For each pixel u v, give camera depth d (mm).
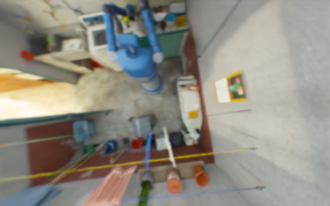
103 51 1539
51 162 1702
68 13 1421
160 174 1132
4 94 2537
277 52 449
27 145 1451
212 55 990
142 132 1546
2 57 1344
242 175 817
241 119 732
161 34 1539
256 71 561
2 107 2527
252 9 530
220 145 1110
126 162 1692
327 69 322
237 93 727
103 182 892
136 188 1102
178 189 937
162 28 1507
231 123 855
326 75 325
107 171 1512
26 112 2495
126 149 2268
